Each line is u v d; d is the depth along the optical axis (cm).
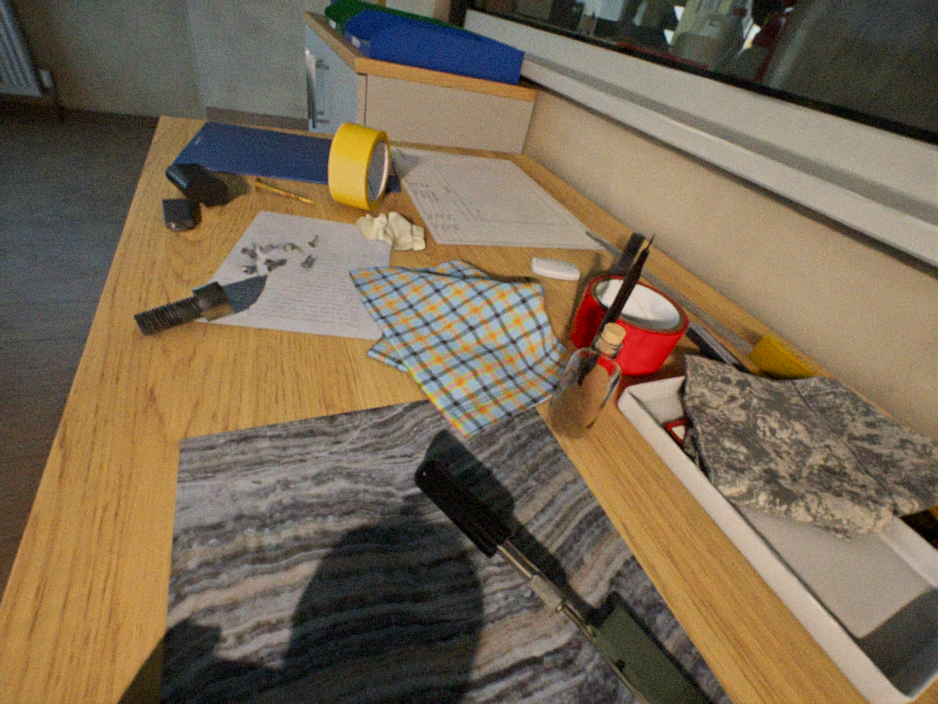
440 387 35.1
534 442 33.6
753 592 27.7
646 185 75.4
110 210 182.4
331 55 104.4
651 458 34.9
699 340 49.7
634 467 33.8
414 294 42.9
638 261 31.8
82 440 26.3
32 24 218.8
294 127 276.1
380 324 40.1
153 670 18.9
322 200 60.0
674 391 41.8
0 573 79.5
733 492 31.6
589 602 25.0
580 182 90.3
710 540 30.0
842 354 52.3
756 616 26.5
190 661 19.4
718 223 64.4
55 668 18.3
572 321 46.2
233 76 248.5
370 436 30.8
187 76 254.8
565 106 91.9
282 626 21.1
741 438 35.6
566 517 29.0
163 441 27.3
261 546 23.7
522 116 102.1
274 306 39.9
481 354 38.1
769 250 58.4
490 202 73.0
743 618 26.2
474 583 24.5
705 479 31.4
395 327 39.8
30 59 222.8
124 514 23.6
